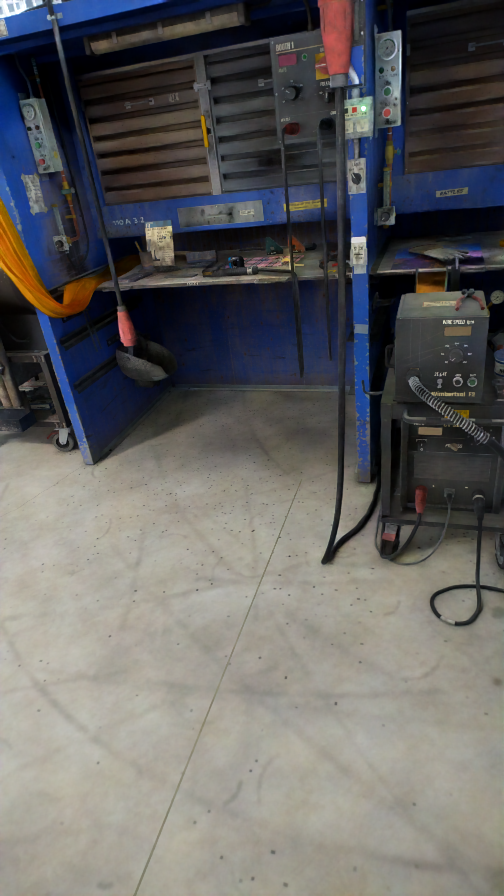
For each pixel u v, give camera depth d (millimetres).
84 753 1484
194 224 2632
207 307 3346
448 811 1255
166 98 2404
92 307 2821
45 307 2478
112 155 2639
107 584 2067
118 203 2725
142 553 2205
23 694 1675
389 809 1273
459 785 1301
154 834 1286
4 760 1493
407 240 2555
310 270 2234
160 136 2492
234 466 2718
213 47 2240
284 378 3440
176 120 2437
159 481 2677
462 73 2061
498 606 1756
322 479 2522
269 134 2394
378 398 2640
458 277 1833
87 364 2805
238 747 1447
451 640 1663
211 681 1636
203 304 3344
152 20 1874
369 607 1816
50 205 2481
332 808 1289
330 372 3327
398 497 2068
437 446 1839
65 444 3054
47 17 1864
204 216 2599
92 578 2107
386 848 1205
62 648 1818
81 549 2275
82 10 1824
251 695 1579
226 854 1232
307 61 1831
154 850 1256
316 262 2360
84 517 2480
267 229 3004
